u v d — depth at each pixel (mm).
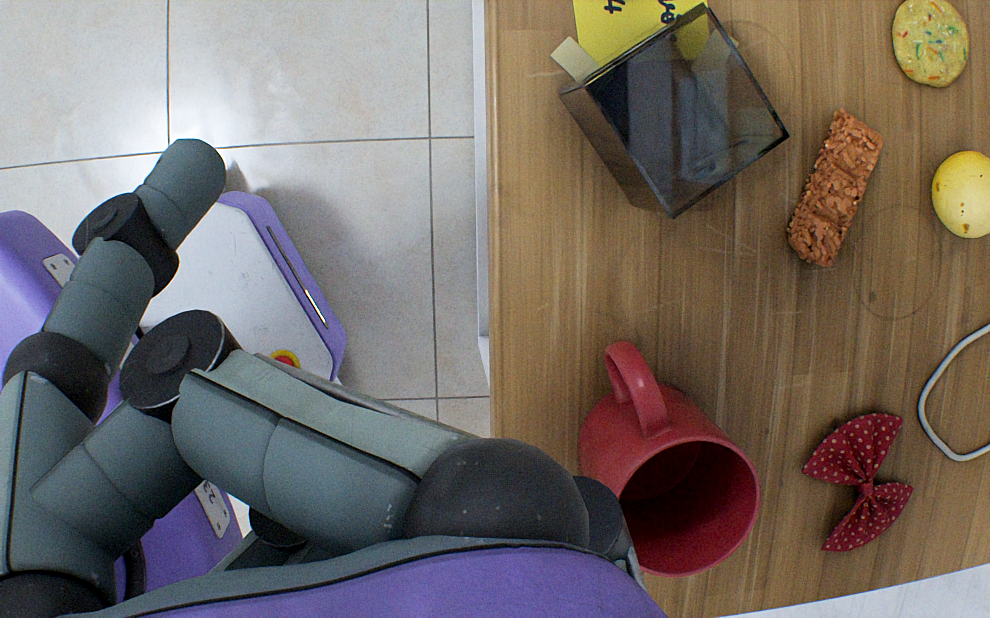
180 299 1094
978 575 621
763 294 469
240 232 1081
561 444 480
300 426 84
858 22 437
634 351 407
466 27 1281
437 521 72
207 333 102
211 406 92
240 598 66
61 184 1286
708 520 432
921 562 523
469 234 1354
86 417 111
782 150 451
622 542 108
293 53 1271
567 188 449
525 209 450
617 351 413
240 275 1093
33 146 1267
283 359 1112
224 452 89
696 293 466
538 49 431
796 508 502
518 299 460
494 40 429
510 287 458
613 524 107
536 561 65
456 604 61
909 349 484
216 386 93
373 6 1264
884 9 436
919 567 524
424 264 1360
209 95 1276
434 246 1354
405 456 79
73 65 1243
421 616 61
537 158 444
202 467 94
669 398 440
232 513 491
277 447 84
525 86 435
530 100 437
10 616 78
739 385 480
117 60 1249
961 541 523
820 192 439
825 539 510
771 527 504
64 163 1279
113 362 126
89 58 1244
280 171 1312
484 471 74
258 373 97
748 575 511
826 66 442
